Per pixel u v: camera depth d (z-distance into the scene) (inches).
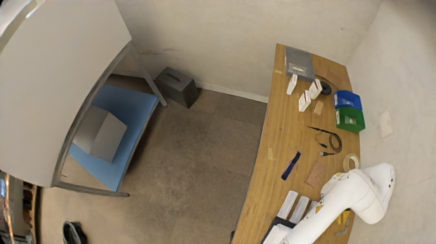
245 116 60.59
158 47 51.29
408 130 10.47
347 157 21.68
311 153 23.67
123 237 39.58
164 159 54.16
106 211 43.99
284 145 24.68
